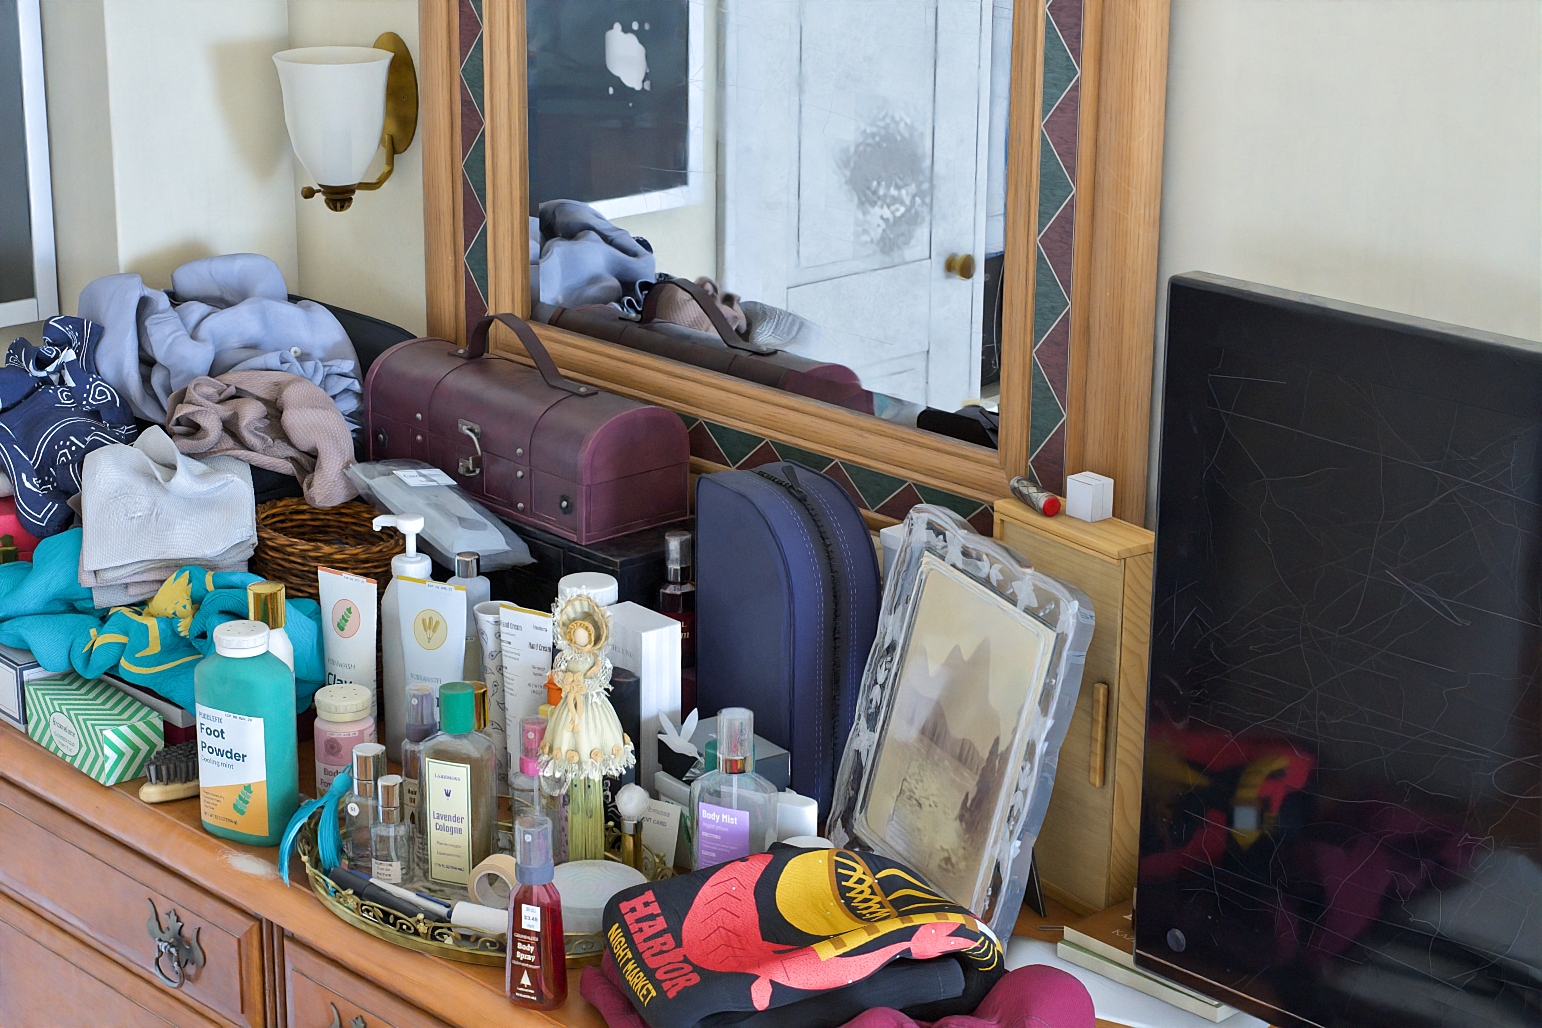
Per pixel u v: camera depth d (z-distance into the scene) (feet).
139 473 8.499
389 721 8.194
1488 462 5.837
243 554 8.418
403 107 9.414
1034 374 7.548
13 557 8.736
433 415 8.644
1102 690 7.099
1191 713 6.536
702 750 7.501
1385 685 6.132
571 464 8.189
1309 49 6.864
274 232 9.973
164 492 8.480
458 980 6.989
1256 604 6.339
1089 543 7.062
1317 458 6.141
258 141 9.846
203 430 8.569
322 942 7.316
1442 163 6.663
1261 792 6.435
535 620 7.752
